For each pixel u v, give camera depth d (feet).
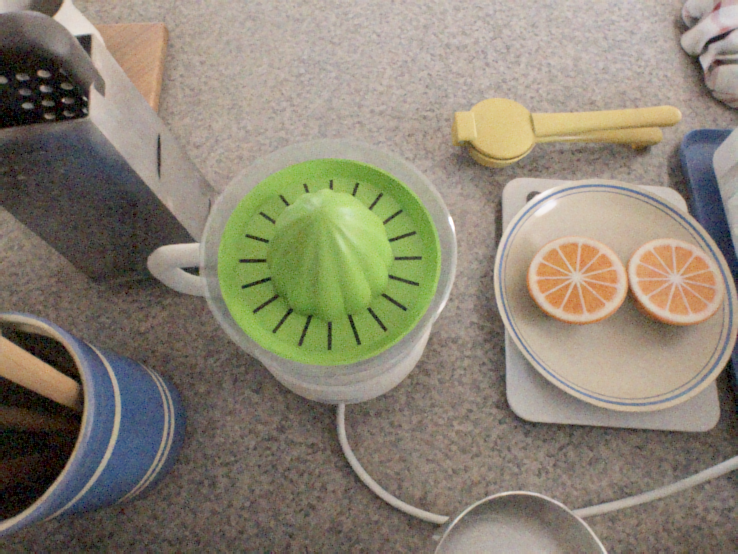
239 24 1.772
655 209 1.388
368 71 1.696
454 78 1.684
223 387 1.330
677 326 1.299
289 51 1.728
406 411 1.307
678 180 1.545
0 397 1.076
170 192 1.156
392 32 1.756
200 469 1.259
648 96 1.658
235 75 1.692
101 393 0.870
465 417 1.301
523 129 1.462
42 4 1.459
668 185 1.539
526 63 1.706
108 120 0.905
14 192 0.985
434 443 1.279
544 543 0.743
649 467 1.256
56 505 0.812
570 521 0.688
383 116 1.631
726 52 1.662
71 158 0.921
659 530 1.206
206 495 1.238
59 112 1.089
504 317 1.267
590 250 1.250
